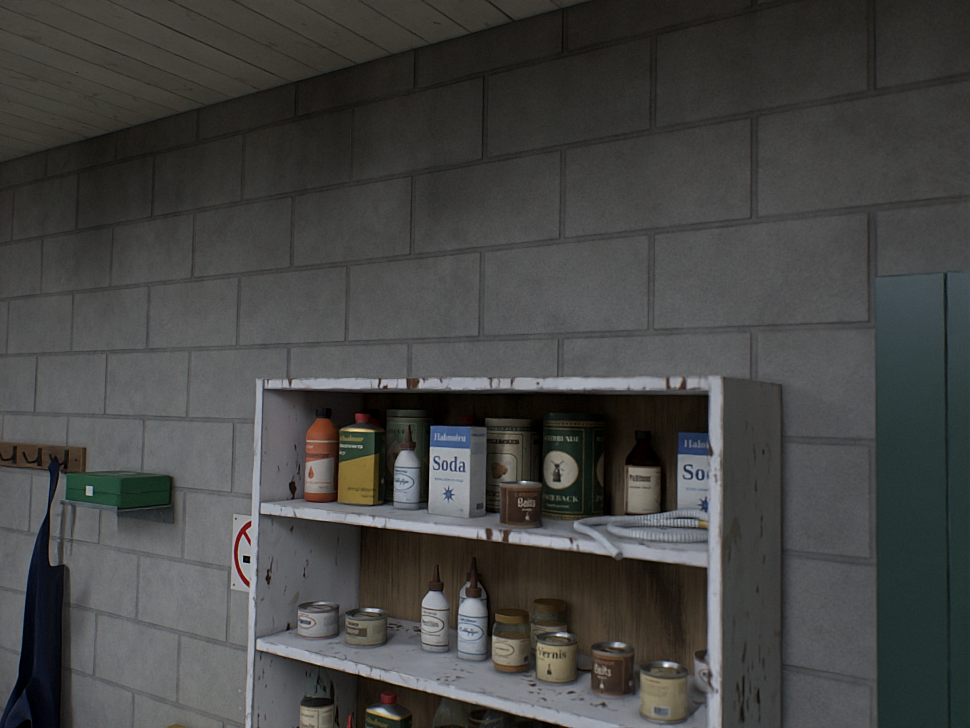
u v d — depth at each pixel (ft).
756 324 5.129
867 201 4.821
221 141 7.954
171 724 7.904
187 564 7.899
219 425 7.756
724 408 4.139
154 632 8.112
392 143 6.792
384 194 6.812
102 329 8.841
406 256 6.662
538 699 4.710
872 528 4.726
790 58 5.104
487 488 5.626
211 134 8.038
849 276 4.853
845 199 4.887
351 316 6.937
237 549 7.523
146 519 8.250
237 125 7.840
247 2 5.992
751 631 4.461
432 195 6.546
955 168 4.587
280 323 7.391
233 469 7.631
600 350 5.691
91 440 8.844
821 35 5.011
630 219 5.622
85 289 9.059
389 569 6.537
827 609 4.825
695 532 4.816
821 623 4.838
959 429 4.058
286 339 7.339
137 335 8.506
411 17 6.169
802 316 4.984
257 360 7.524
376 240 6.833
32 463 9.323
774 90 5.146
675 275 5.427
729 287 5.231
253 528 5.876
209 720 7.621
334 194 7.115
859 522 4.759
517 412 5.981
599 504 5.314
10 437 9.715
